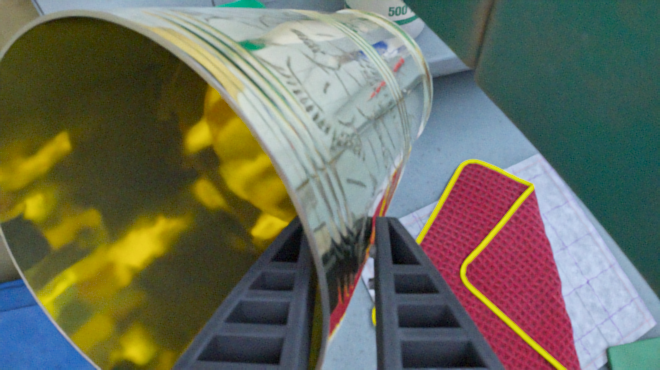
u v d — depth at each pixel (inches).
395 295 3.20
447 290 3.23
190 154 6.59
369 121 4.28
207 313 5.53
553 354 18.37
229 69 2.91
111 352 4.87
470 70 25.76
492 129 23.98
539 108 2.51
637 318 19.15
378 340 3.21
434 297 3.17
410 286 3.46
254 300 3.15
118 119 5.47
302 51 3.91
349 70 4.42
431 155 23.40
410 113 5.81
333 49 4.47
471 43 2.84
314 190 3.01
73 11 2.93
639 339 18.88
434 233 21.26
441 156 23.35
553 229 21.24
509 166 22.99
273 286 3.51
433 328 2.91
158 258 5.81
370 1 15.31
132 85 5.36
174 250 5.98
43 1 15.29
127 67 5.06
